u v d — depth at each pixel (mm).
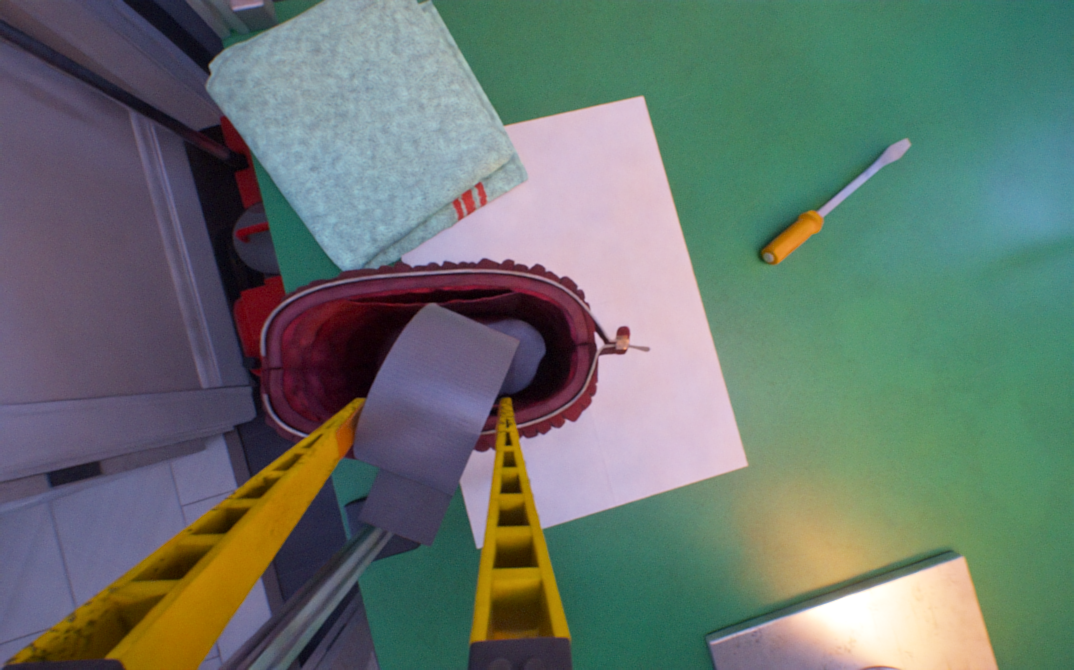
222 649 1041
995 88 474
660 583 416
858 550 433
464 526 404
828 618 413
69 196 764
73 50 831
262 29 414
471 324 185
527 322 412
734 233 441
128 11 843
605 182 433
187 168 1085
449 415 158
